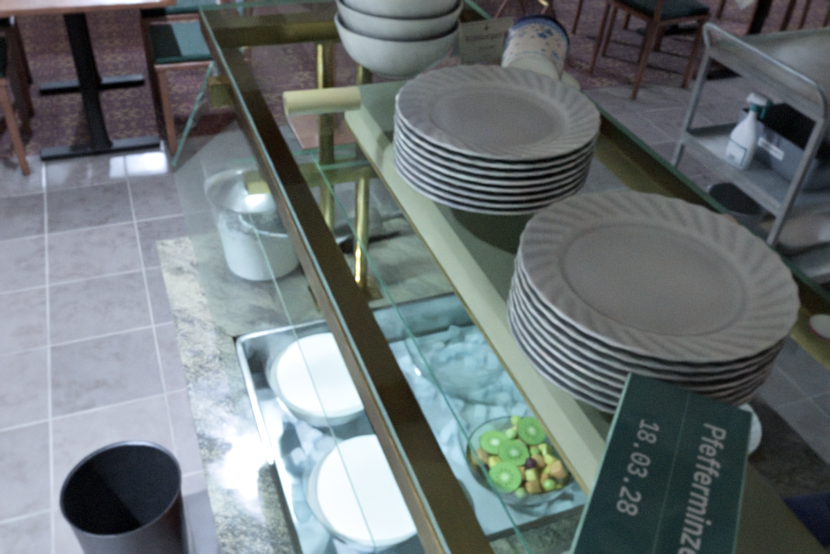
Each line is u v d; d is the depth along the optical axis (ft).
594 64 14.885
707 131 9.675
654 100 14.208
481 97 2.457
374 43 2.809
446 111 2.364
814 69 8.494
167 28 11.474
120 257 9.599
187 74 13.890
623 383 1.580
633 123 13.406
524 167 2.101
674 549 1.158
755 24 14.719
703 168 12.287
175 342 8.473
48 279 9.184
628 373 1.457
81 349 8.303
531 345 1.726
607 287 1.721
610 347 1.553
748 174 8.873
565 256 1.794
